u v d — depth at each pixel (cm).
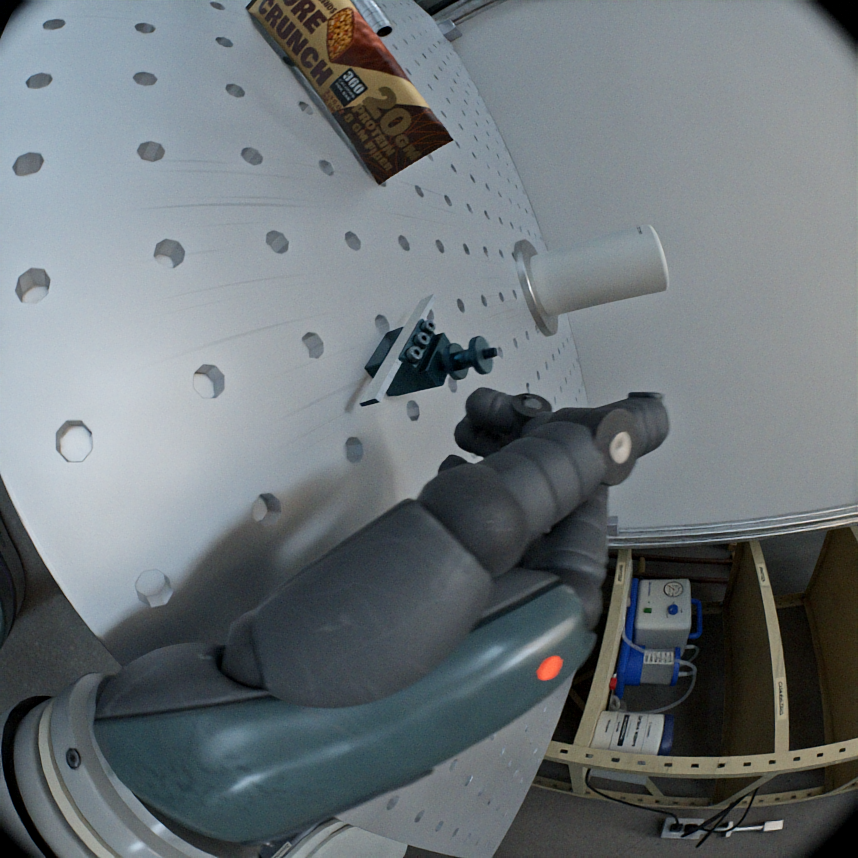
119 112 6.4
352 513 15.2
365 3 18.2
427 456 20.3
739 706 45.8
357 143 17.0
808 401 40.7
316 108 15.2
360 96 14.3
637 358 60.4
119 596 7.0
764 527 50.7
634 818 38.6
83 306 6.9
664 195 44.3
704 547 114.3
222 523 10.3
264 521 12.5
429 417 20.9
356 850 33.9
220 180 10.7
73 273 6.5
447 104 33.5
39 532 5.4
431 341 17.2
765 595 47.1
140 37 5.5
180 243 9.6
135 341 8.4
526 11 35.5
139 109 7.0
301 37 11.3
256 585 10.9
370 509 16.1
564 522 7.1
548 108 46.9
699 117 32.5
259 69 11.5
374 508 16.3
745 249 39.5
